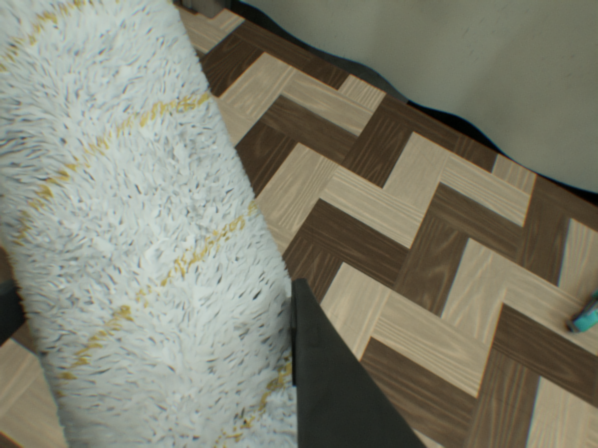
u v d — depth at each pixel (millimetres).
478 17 548
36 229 120
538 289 544
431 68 624
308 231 522
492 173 632
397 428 68
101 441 114
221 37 667
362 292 496
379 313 487
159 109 134
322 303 480
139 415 112
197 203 129
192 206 128
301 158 577
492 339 497
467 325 500
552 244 586
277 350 125
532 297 536
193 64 160
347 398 76
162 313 115
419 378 458
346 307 483
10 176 130
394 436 66
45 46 127
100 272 118
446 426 438
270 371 123
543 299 538
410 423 433
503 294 531
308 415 72
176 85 143
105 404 115
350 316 478
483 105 648
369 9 624
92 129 124
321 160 582
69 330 117
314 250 511
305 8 657
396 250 533
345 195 560
